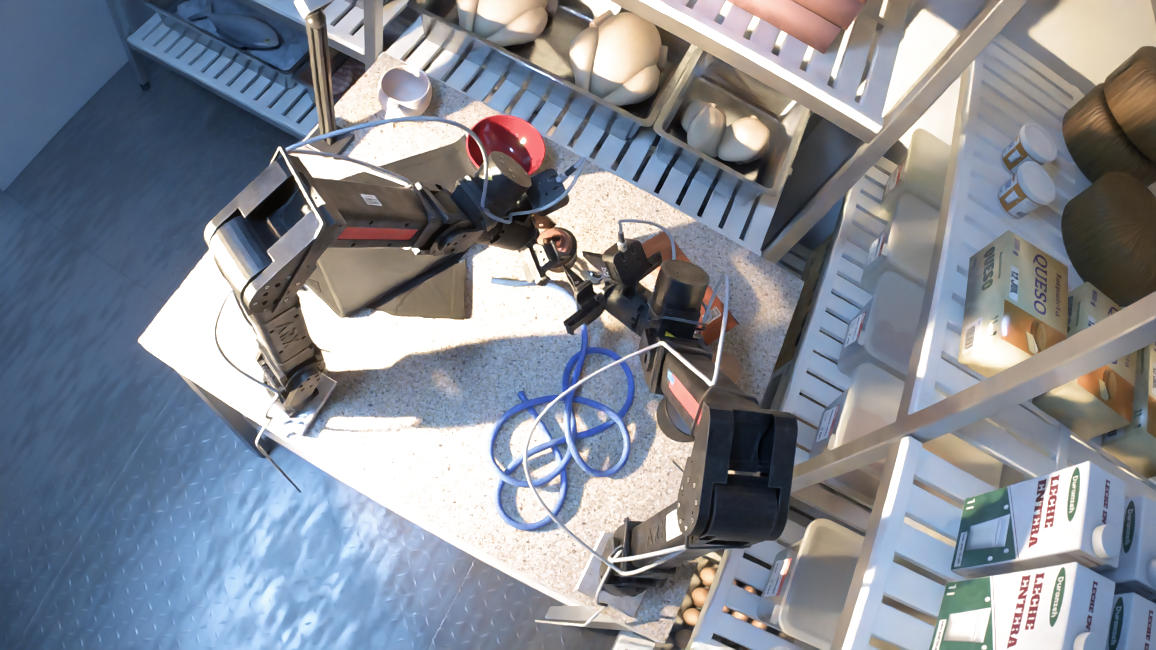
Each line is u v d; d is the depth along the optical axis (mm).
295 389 818
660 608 924
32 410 1469
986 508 702
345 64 1801
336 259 1010
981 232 936
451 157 1138
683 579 948
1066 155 1078
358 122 1130
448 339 1014
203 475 1530
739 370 1040
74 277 1630
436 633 1517
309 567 1509
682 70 1365
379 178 1091
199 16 1714
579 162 865
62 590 1327
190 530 1471
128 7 1807
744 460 616
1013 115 1078
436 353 1001
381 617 1503
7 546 1326
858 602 682
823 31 975
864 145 1030
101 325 1603
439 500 917
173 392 1588
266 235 589
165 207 1774
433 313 1020
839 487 1183
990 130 1041
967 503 740
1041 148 956
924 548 714
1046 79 1169
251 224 586
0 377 1474
